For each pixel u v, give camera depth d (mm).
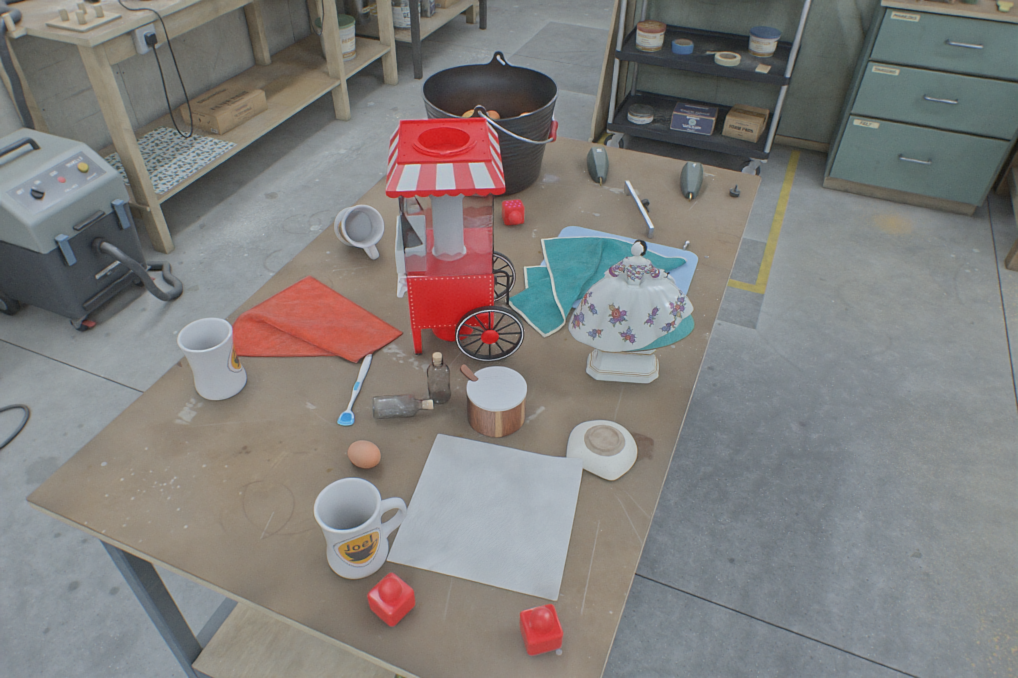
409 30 4332
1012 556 1964
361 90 4223
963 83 2903
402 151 1126
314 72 3835
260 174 3480
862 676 1720
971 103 2935
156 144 3210
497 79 1878
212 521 1089
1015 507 2083
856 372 2495
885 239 3109
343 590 1007
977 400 2400
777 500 2095
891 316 2722
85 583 1882
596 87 4285
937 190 3192
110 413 2324
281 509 1106
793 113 3636
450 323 1307
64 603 1840
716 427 2302
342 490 1004
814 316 2718
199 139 3250
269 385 1303
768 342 2606
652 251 1618
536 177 1835
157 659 1736
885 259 2998
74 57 2951
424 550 1053
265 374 1324
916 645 1777
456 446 1199
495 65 1859
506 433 1214
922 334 2647
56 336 2598
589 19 5180
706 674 1720
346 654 1534
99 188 2446
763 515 2056
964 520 2049
